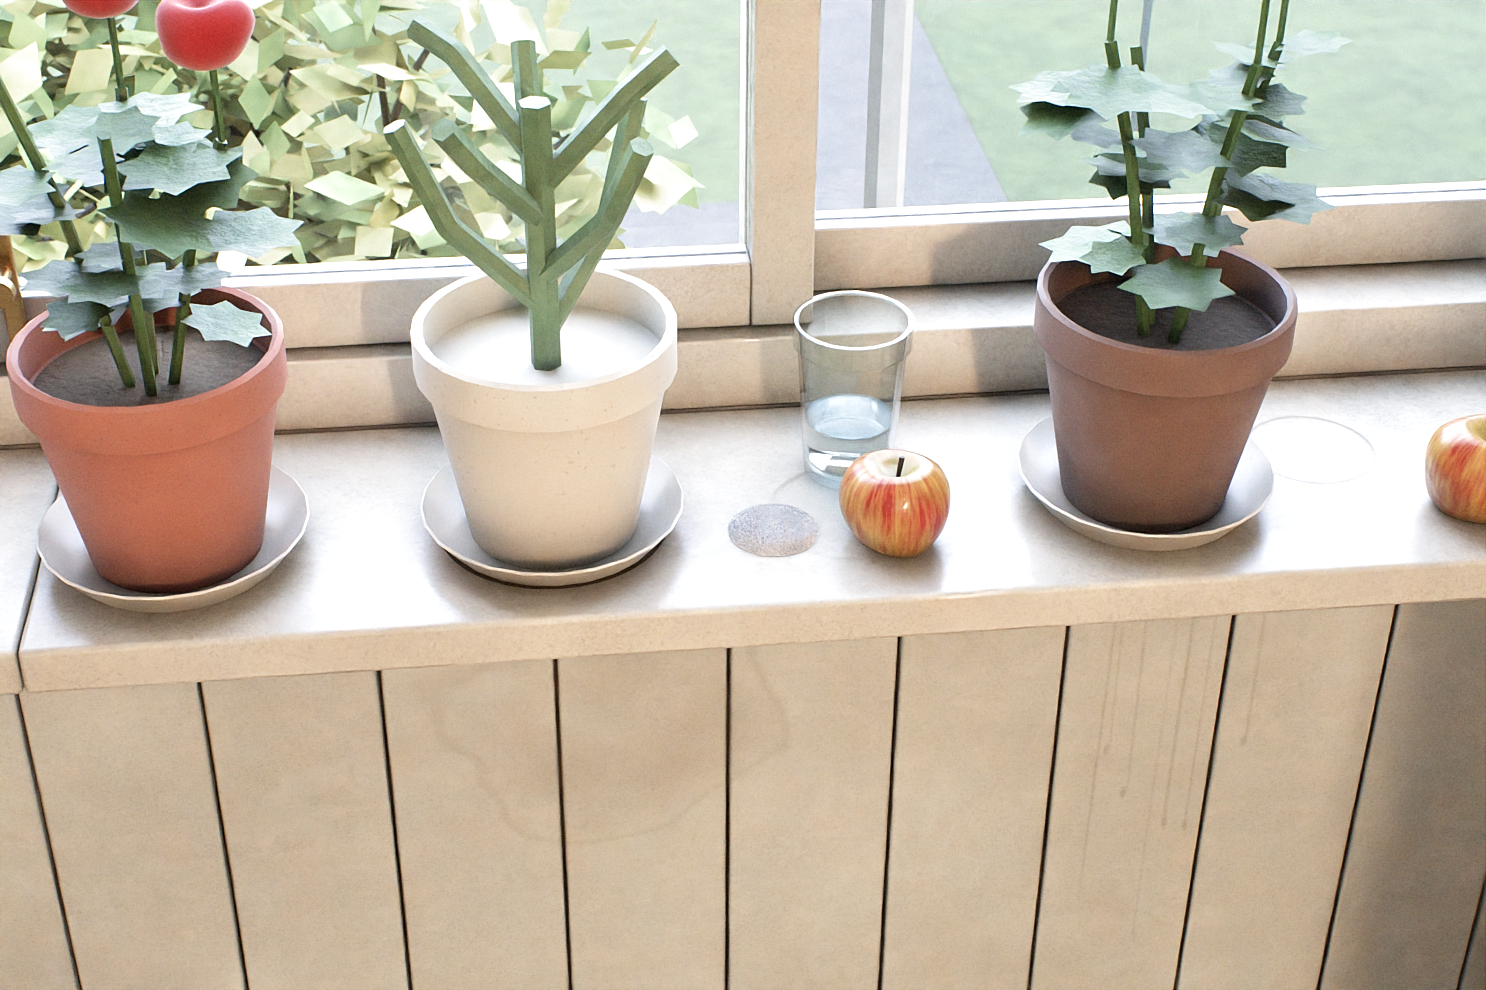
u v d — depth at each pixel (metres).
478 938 1.678
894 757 1.632
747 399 1.464
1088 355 1.268
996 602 1.300
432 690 1.547
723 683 1.574
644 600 1.286
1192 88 1.188
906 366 1.464
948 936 1.734
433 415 1.443
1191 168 1.203
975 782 1.651
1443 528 1.354
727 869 1.686
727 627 1.287
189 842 1.595
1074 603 1.307
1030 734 1.632
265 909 1.638
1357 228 1.511
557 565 1.301
